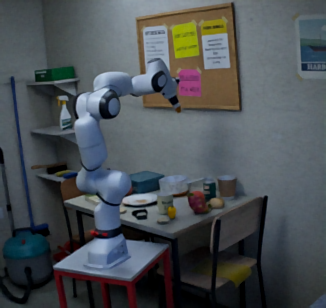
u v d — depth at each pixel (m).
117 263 2.080
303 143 2.369
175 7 2.804
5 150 3.738
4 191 3.683
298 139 2.387
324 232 2.368
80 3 3.454
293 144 2.414
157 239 3.327
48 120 3.985
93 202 2.780
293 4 2.248
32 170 3.920
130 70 3.196
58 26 3.711
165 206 2.482
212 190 2.623
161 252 2.205
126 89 2.114
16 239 3.372
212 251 2.231
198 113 2.840
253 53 2.481
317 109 2.275
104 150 2.034
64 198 3.092
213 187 2.624
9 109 3.732
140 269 2.021
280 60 2.372
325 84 2.217
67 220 3.115
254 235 2.706
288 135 2.425
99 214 2.102
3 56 3.650
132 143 3.322
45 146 3.987
